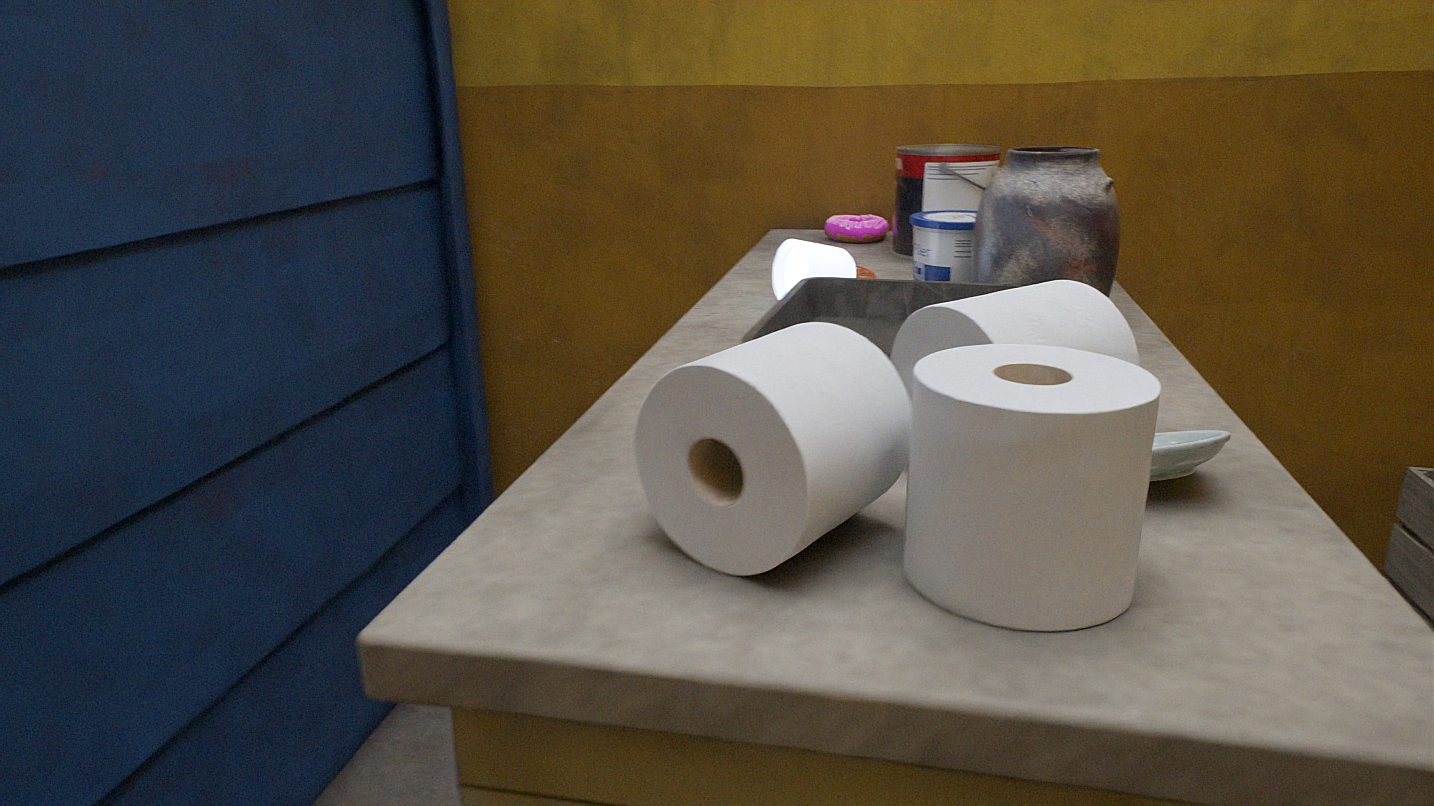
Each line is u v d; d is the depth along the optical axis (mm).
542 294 1888
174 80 1185
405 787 1627
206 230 1260
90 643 1131
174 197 1193
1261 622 484
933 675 444
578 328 1895
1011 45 1581
